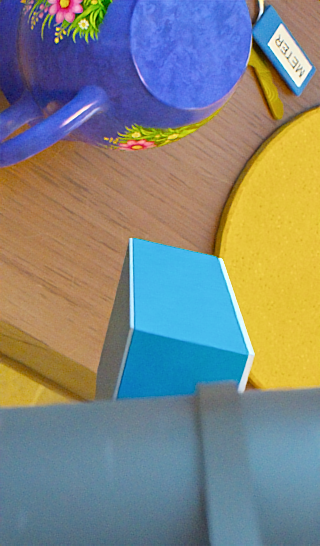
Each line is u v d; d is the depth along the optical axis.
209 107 0.551
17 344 1.053
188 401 0.130
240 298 0.714
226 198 0.704
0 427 0.129
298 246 0.721
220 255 0.702
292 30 0.693
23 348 1.064
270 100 0.695
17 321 0.668
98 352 0.695
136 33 0.524
